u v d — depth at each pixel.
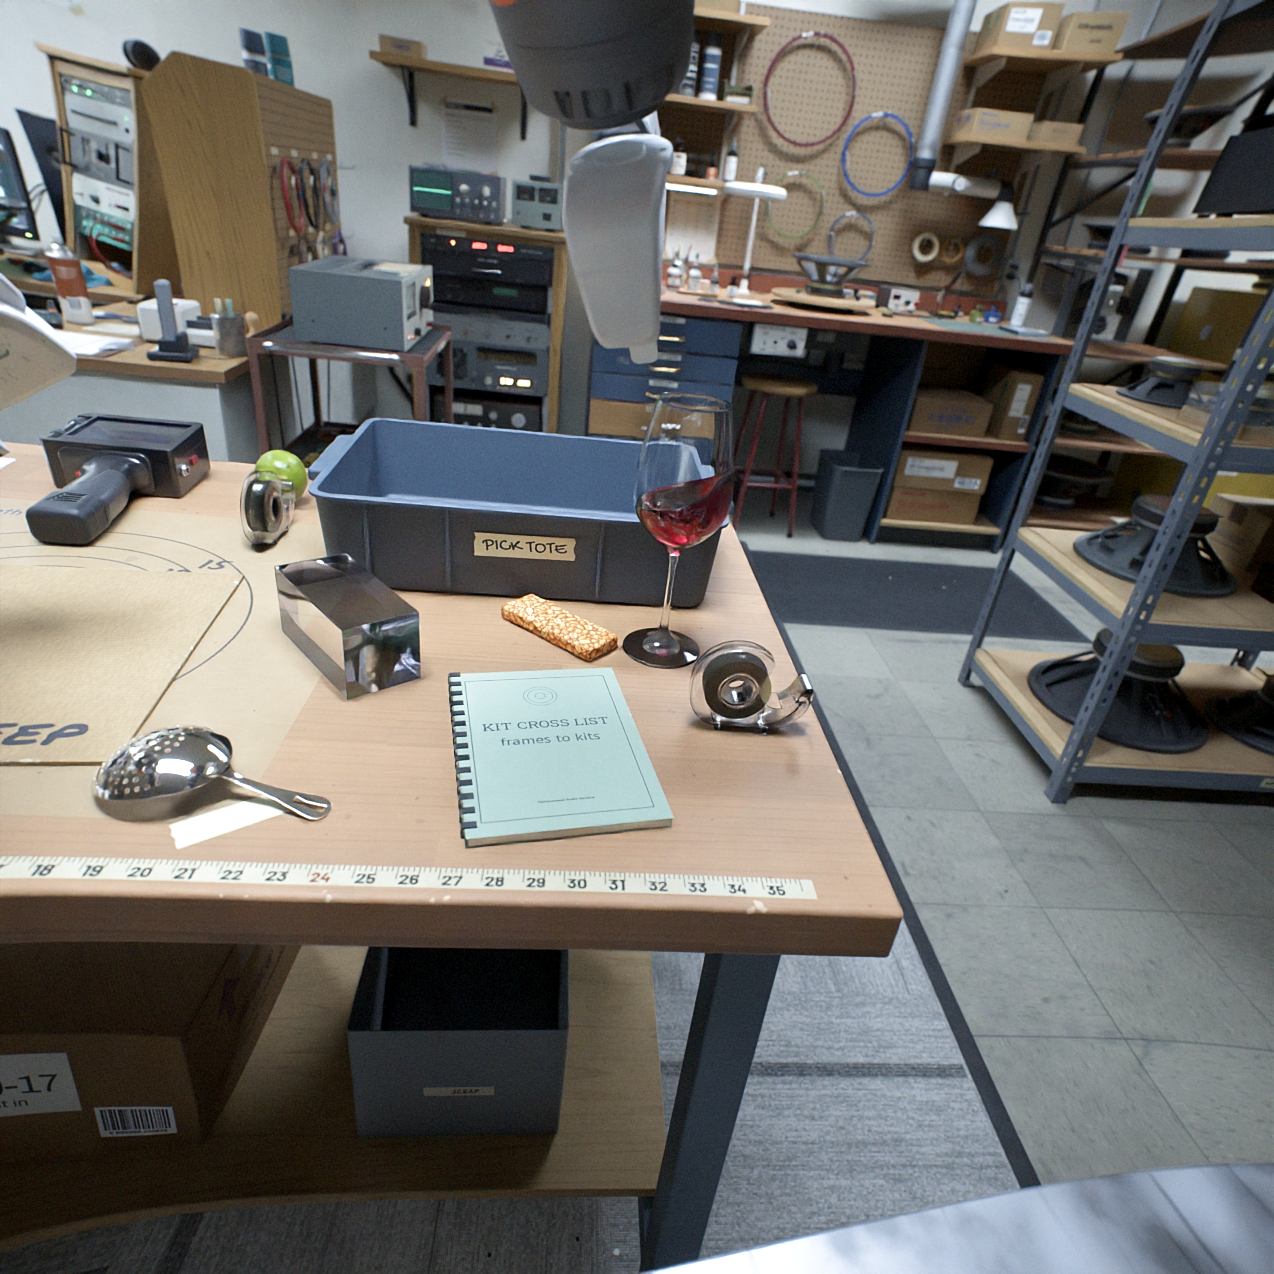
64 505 0.820
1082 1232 0.409
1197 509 1.693
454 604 0.812
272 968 1.093
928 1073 1.372
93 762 0.551
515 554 0.806
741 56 3.224
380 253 3.506
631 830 0.551
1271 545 2.153
